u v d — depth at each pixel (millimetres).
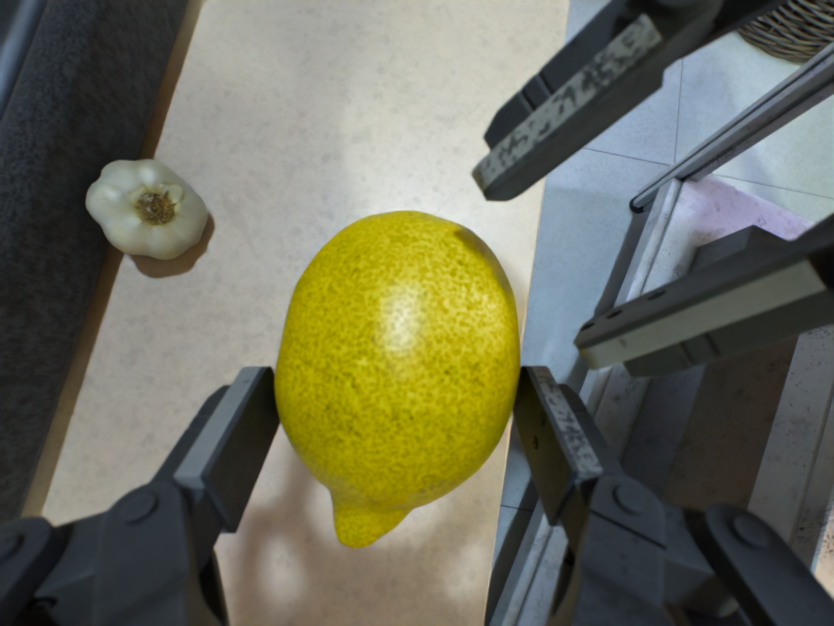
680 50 63
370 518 95
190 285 201
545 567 538
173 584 53
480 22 235
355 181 215
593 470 73
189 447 80
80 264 176
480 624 185
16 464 163
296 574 183
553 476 82
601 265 768
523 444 103
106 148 178
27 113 147
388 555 187
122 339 195
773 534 62
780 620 51
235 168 212
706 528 63
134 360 194
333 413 79
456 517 191
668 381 544
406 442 78
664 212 641
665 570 64
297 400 85
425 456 80
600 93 60
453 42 232
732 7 62
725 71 853
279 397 91
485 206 217
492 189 74
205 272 202
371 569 186
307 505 188
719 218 633
